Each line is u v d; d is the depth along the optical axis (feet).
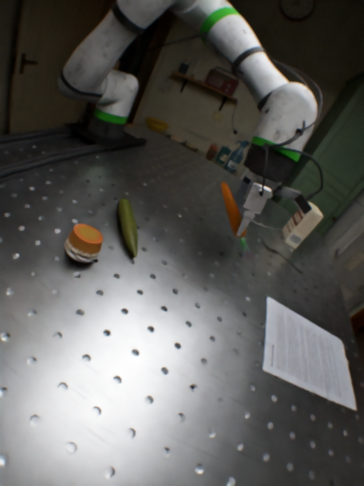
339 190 4.530
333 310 2.056
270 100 1.151
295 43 4.349
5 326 0.800
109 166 2.278
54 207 1.480
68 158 1.983
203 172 3.383
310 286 2.206
